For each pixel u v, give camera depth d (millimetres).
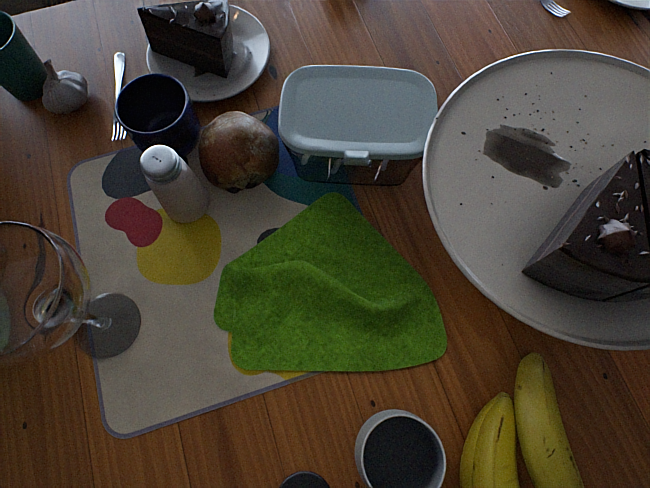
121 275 516
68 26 645
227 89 584
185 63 604
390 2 651
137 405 467
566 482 363
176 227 535
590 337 380
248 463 448
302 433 456
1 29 558
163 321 497
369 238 525
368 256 517
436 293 504
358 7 649
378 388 470
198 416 463
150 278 514
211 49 557
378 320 483
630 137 446
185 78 602
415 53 619
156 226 536
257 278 493
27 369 482
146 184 555
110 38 636
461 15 641
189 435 457
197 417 463
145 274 516
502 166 437
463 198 426
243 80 588
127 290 509
